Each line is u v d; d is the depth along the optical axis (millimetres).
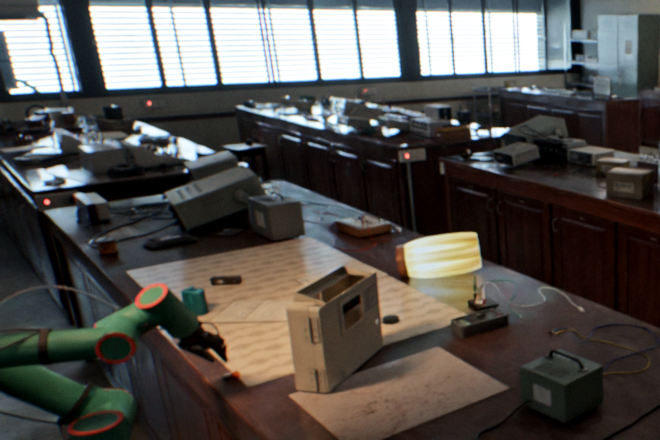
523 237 5073
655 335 2493
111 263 3149
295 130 7536
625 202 4323
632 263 4344
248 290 2858
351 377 2176
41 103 7956
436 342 2425
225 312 2636
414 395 2077
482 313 2533
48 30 7782
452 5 12280
